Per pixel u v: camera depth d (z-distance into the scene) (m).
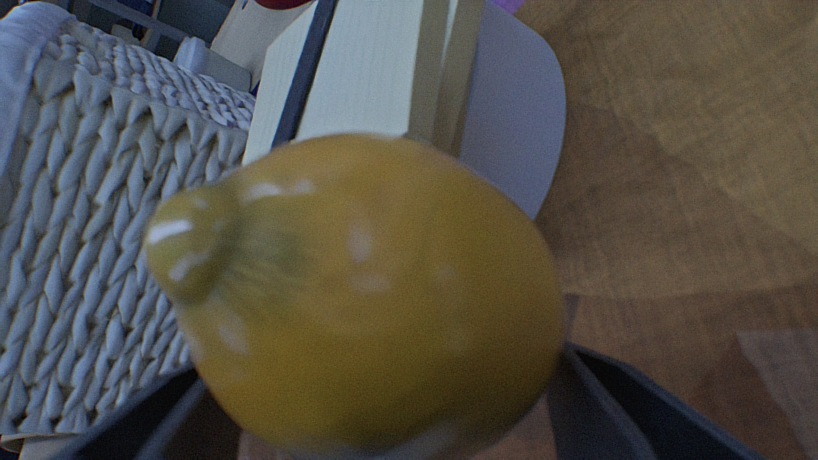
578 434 0.100
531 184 0.217
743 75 0.170
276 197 0.075
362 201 0.076
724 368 0.152
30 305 0.336
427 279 0.074
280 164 0.081
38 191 0.311
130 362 0.383
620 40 0.212
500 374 0.084
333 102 0.213
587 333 0.191
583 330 0.193
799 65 0.157
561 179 0.218
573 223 0.208
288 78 0.270
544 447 0.193
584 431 0.097
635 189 0.190
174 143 0.338
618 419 0.083
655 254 0.178
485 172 0.204
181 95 0.381
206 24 2.900
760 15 0.170
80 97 0.302
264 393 0.076
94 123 0.310
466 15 0.180
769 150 0.158
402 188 0.079
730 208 0.162
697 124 0.178
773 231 0.151
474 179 0.091
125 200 0.336
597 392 0.092
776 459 0.137
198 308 0.074
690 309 0.164
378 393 0.074
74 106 0.303
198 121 0.336
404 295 0.073
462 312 0.076
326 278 0.071
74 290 0.344
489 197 0.090
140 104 0.317
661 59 0.195
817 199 0.145
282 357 0.073
